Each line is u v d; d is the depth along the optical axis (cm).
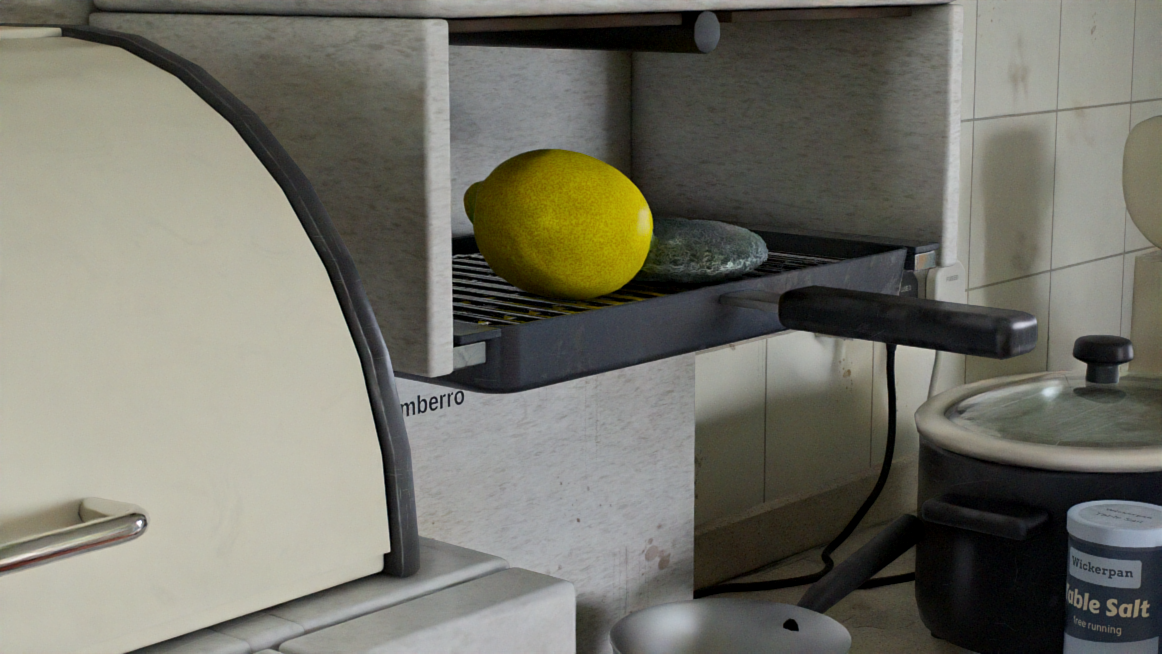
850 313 94.0
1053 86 188.7
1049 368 194.8
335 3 85.5
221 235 65.6
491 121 119.9
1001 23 180.1
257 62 89.4
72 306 60.0
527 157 99.7
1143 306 172.4
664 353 97.4
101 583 58.6
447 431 120.3
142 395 60.6
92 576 58.4
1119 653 122.8
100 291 61.1
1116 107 199.0
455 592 67.2
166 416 61.1
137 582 59.6
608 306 93.3
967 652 139.9
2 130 63.5
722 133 124.6
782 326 104.6
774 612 126.9
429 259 83.9
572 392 128.5
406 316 85.2
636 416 133.8
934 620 138.7
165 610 60.5
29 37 74.7
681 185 127.4
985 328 89.3
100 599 58.6
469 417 121.6
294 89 88.0
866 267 109.3
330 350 66.6
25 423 57.4
